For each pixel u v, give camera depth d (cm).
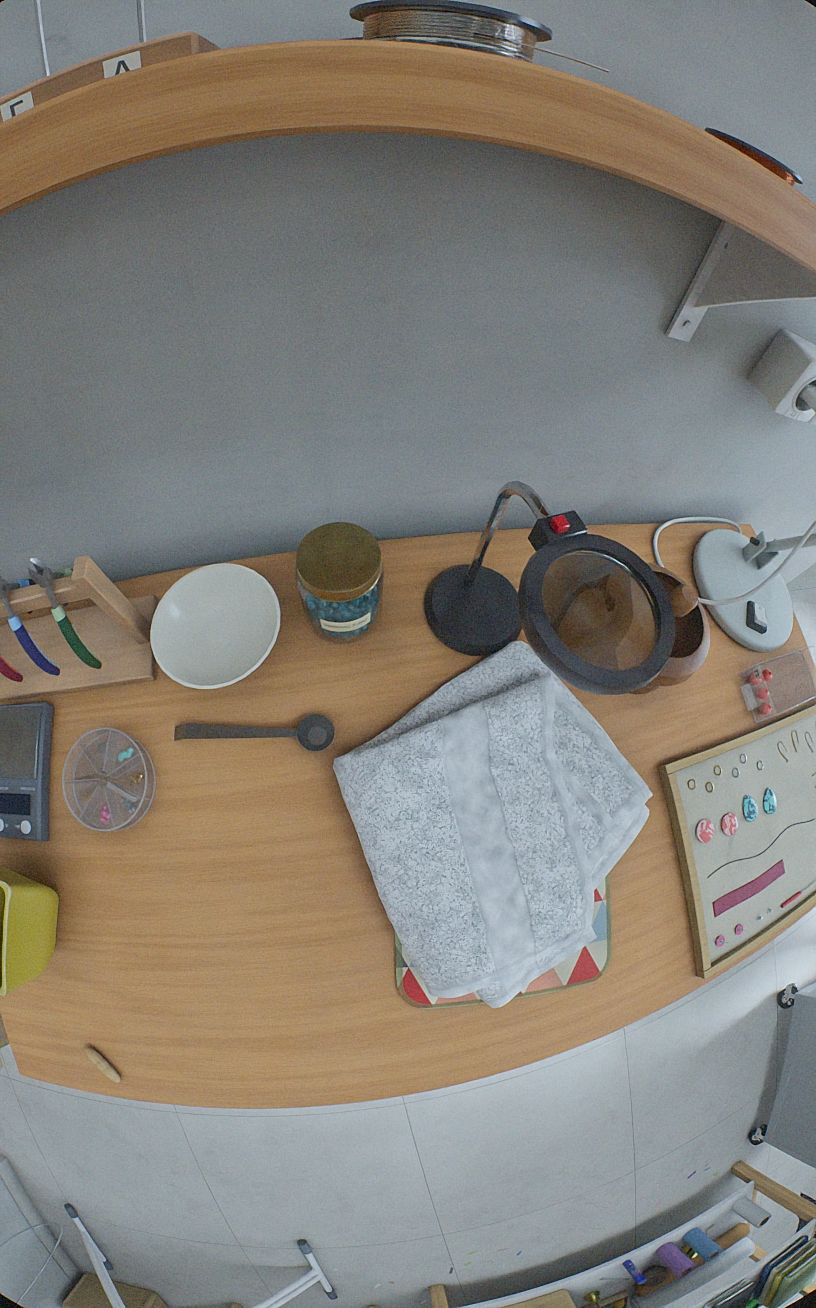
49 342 16.7
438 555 41.5
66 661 33.2
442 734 30.6
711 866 31.4
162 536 36.1
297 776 32.9
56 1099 56.4
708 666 39.7
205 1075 22.4
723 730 37.1
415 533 44.2
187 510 34.0
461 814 29.4
